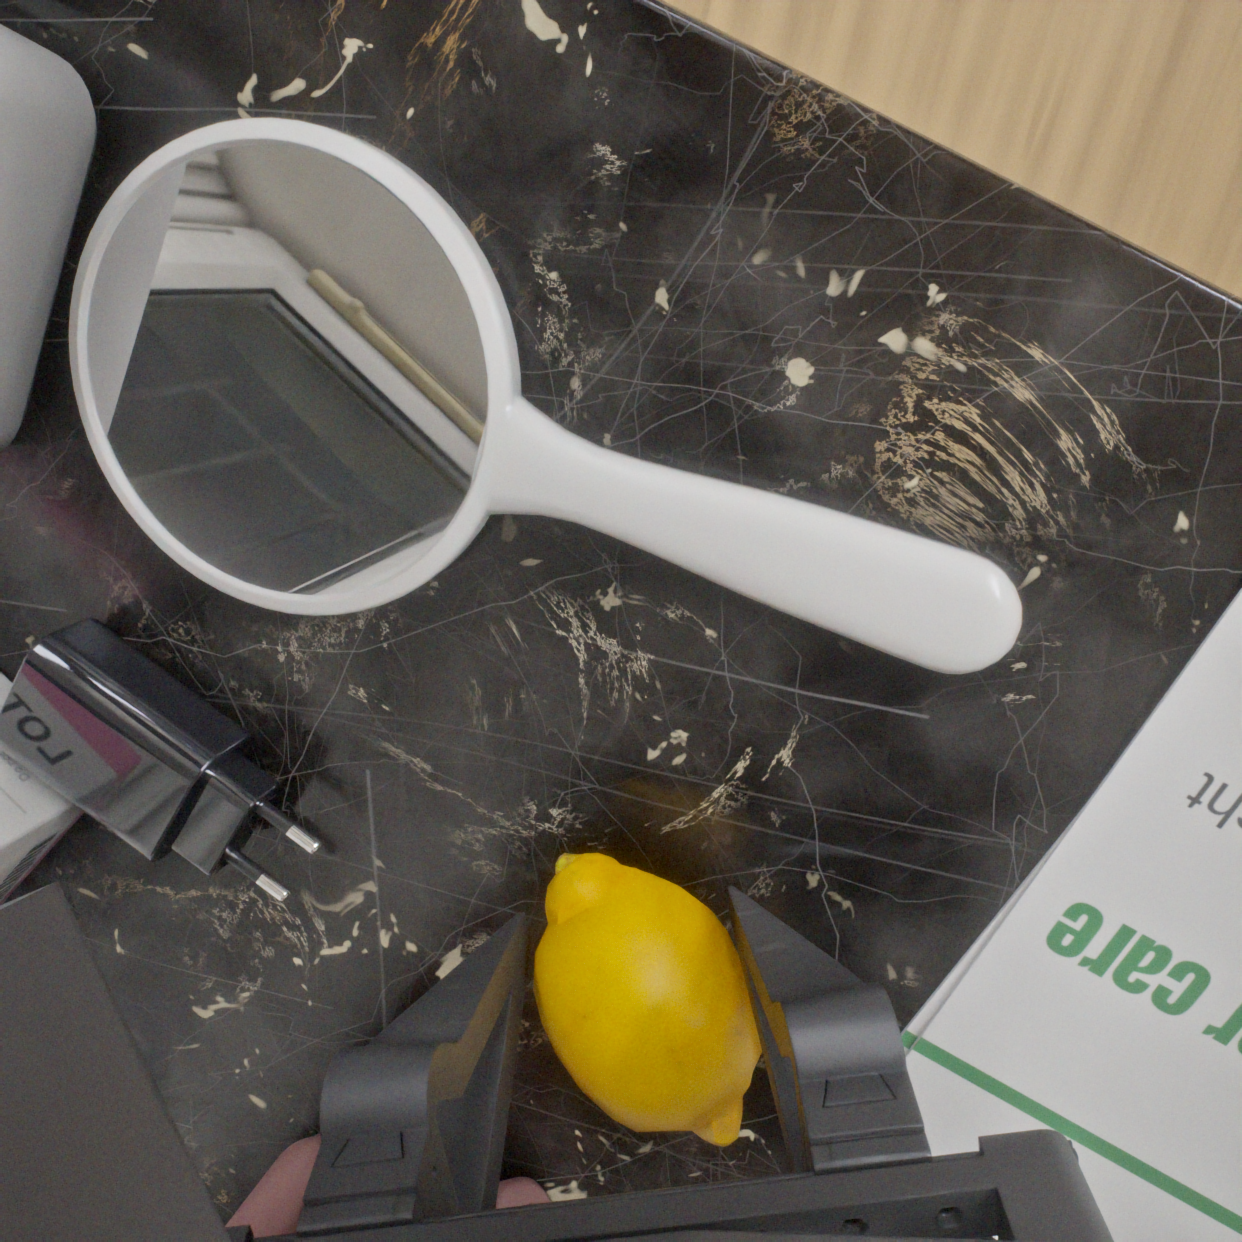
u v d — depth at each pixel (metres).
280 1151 0.343
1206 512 0.229
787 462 0.247
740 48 0.226
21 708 0.284
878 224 0.229
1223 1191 0.268
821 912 0.276
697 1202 0.175
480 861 0.296
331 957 0.317
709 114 0.230
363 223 0.243
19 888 0.337
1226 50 0.320
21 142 0.236
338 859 0.306
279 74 0.249
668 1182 0.311
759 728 0.266
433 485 0.257
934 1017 0.274
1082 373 0.227
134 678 0.286
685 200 0.236
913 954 0.273
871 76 0.344
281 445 0.263
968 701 0.252
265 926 0.319
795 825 0.271
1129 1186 0.274
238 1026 0.332
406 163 0.248
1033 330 0.227
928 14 0.335
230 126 0.244
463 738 0.286
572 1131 0.314
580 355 0.251
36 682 0.280
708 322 0.242
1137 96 0.329
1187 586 0.234
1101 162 0.336
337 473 0.262
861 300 0.234
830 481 0.246
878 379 0.237
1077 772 0.251
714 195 0.235
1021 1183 0.171
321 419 0.259
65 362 0.282
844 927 0.276
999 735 0.253
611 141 0.236
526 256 0.247
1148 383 0.225
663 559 0.260
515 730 0.282
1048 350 0.228
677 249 0.239
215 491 0.271
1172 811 0.245
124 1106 0.066
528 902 0.296
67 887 0.333
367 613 0.282
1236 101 0.323
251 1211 0.270
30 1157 0.060
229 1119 0.344
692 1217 0.173
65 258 0.271
